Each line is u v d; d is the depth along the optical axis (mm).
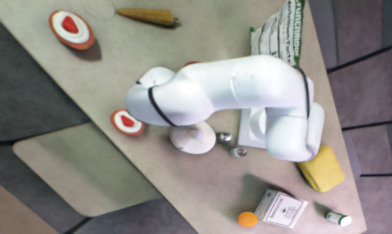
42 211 1238
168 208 1511
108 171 905
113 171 912
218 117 742
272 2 666
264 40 598
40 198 1210
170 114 395
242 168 853
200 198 837
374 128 1926
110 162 893
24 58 977
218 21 634
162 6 576
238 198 901
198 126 631
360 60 1029
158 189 764
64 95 1076
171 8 584
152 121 437
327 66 1089
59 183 867
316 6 956
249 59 329
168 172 753
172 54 625
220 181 840
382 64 1692
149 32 587
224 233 945
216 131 758
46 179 847
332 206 1134
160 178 751
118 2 542
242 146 816
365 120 1852
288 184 969
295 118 413
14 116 1040
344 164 1047
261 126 728
